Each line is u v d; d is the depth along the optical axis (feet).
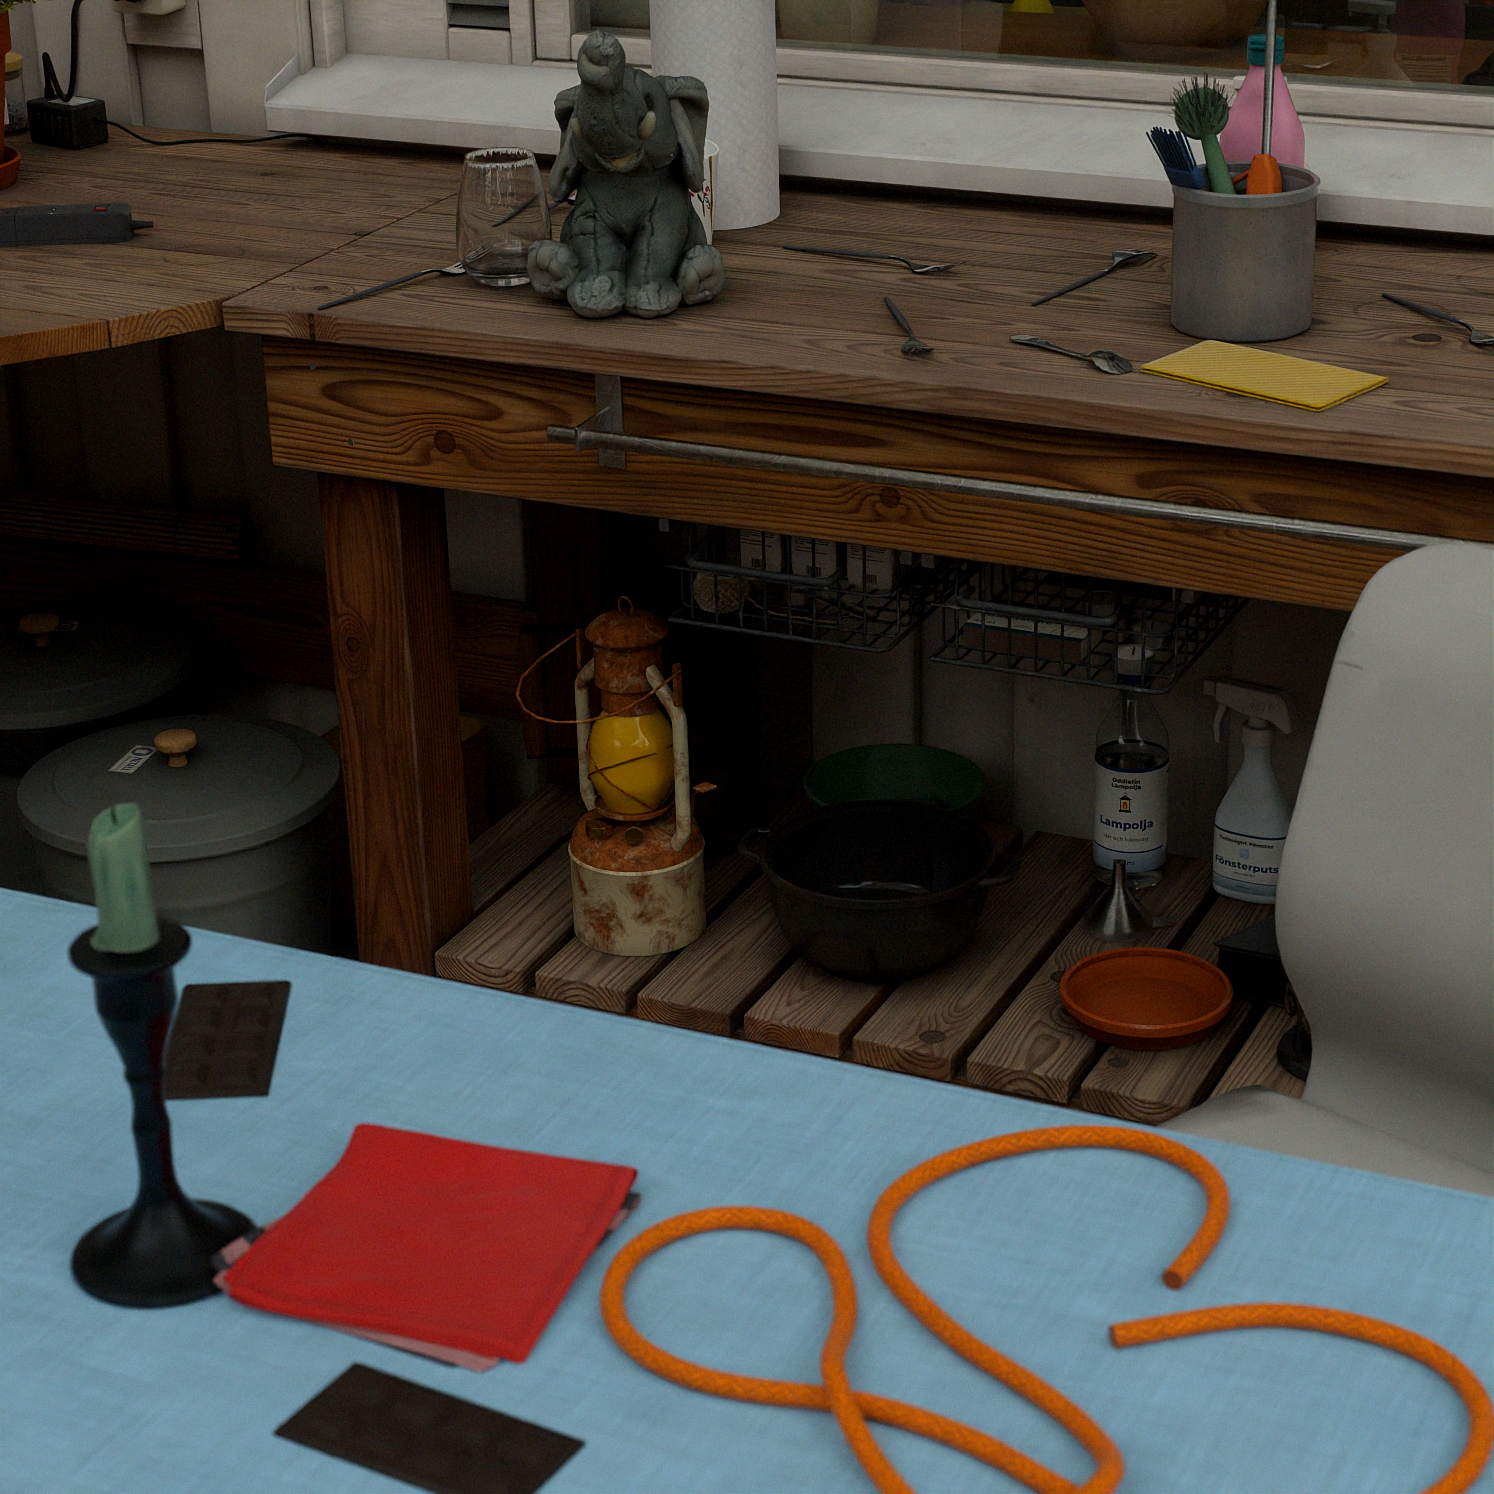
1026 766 11.456
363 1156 5.456
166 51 11.975
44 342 9.526
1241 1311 4.961
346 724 10.399
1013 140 10.490
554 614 11.527
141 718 11.889
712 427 9.259
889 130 10.669
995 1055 9.844
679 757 10.254
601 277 9.406
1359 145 10.149
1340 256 9.868
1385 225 9.885
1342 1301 5.040
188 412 12.580
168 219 10.692
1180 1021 9.956
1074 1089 9.782
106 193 11.051
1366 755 7.419
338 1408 4.806
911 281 9.739
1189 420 8.503
